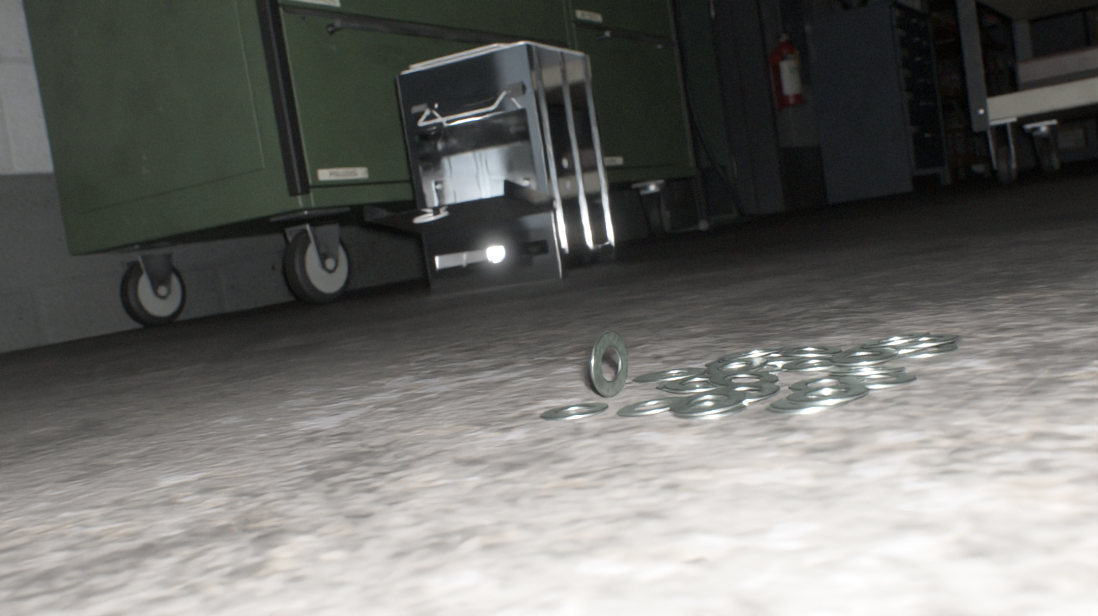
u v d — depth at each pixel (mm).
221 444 349
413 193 1798
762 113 5000
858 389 259
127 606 180
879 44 5319
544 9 2203
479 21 2004
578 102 1353
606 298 777
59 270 1925
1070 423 204
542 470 235
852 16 5371
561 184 1283
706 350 396
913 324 378
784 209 5011
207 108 1652
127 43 1733
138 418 465
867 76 5374
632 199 3780
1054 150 3005
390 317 983
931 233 978
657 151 2579
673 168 2645
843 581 140
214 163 1662
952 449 198
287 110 1565
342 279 1731
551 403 327
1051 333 312
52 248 1918
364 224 2551
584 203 1331
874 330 379
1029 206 1239
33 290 1884
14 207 1865
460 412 338
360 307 1338
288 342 845
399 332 759
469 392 382
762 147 5024
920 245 825
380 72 1755
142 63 1720
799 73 5039
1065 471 173
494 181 1486
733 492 192
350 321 1025
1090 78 2340
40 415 552
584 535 179
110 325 2001
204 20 1628
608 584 153
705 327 476
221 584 184
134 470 324
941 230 1004
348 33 1699
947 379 267
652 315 578
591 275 1218
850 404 254
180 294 1979
